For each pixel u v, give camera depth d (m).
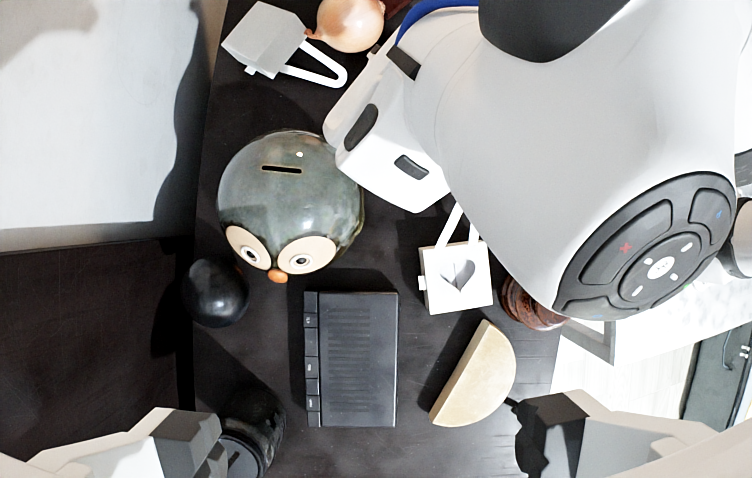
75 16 0.289
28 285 0.256
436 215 0.505
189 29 0.555
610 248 0.100
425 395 0.512
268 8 0.446
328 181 0.386
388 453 0.513
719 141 0.091
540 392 0.516
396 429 0.512
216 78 0.493
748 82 0.111
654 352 0.590
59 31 0.272
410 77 0.194
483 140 0.137
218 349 0.504
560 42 0.113
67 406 0.297
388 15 0.482
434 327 0.509
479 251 0.467
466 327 0.510
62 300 0.304
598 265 0.104
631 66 0.099
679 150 0.088
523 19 0.119
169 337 0.543
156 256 0.499
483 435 0.516
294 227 0.377
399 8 0.489
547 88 0.120
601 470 0.066
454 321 0.509
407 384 0.511
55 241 0.321
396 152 0.237
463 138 0.149
